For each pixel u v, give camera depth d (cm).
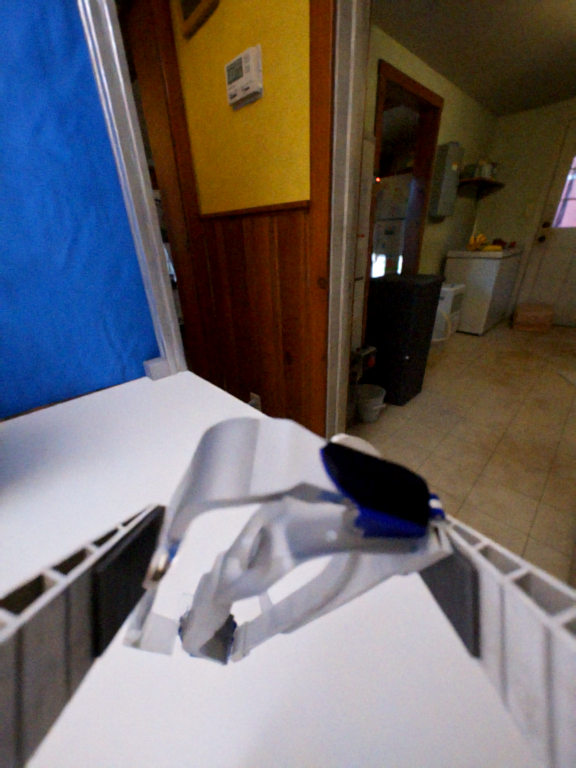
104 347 59.0
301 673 20.5
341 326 100.3
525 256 348.4
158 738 18.2
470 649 6.1
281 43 78.7
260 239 105.3
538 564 106.0
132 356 63.0
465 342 311.0
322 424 113.6
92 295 55.1
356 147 82.8
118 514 32.9
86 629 6.1
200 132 111.8
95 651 6.3
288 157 88.3
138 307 61.4
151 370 62.5
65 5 43.5
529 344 298.8
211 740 18.0
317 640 22.1
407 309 176.1
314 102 75.7
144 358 65.0
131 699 19.7
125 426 48.5
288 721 18.6
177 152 113.2
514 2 160.6
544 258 340.5
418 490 6.9
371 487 6.4
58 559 6.4
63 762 17.5
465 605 6.3
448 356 279.0
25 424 50.2
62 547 29.7
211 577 9.1
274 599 24.7
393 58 190.6
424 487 7.0
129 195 51.4
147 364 62.7
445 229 317.7
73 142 47.6
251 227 106.6
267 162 94.3
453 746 17.5
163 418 50.2
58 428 48.7
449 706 18.9
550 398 205.5
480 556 6.3
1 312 48.2
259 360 130.1
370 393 194.9
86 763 17.5
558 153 305.5
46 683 5.1
